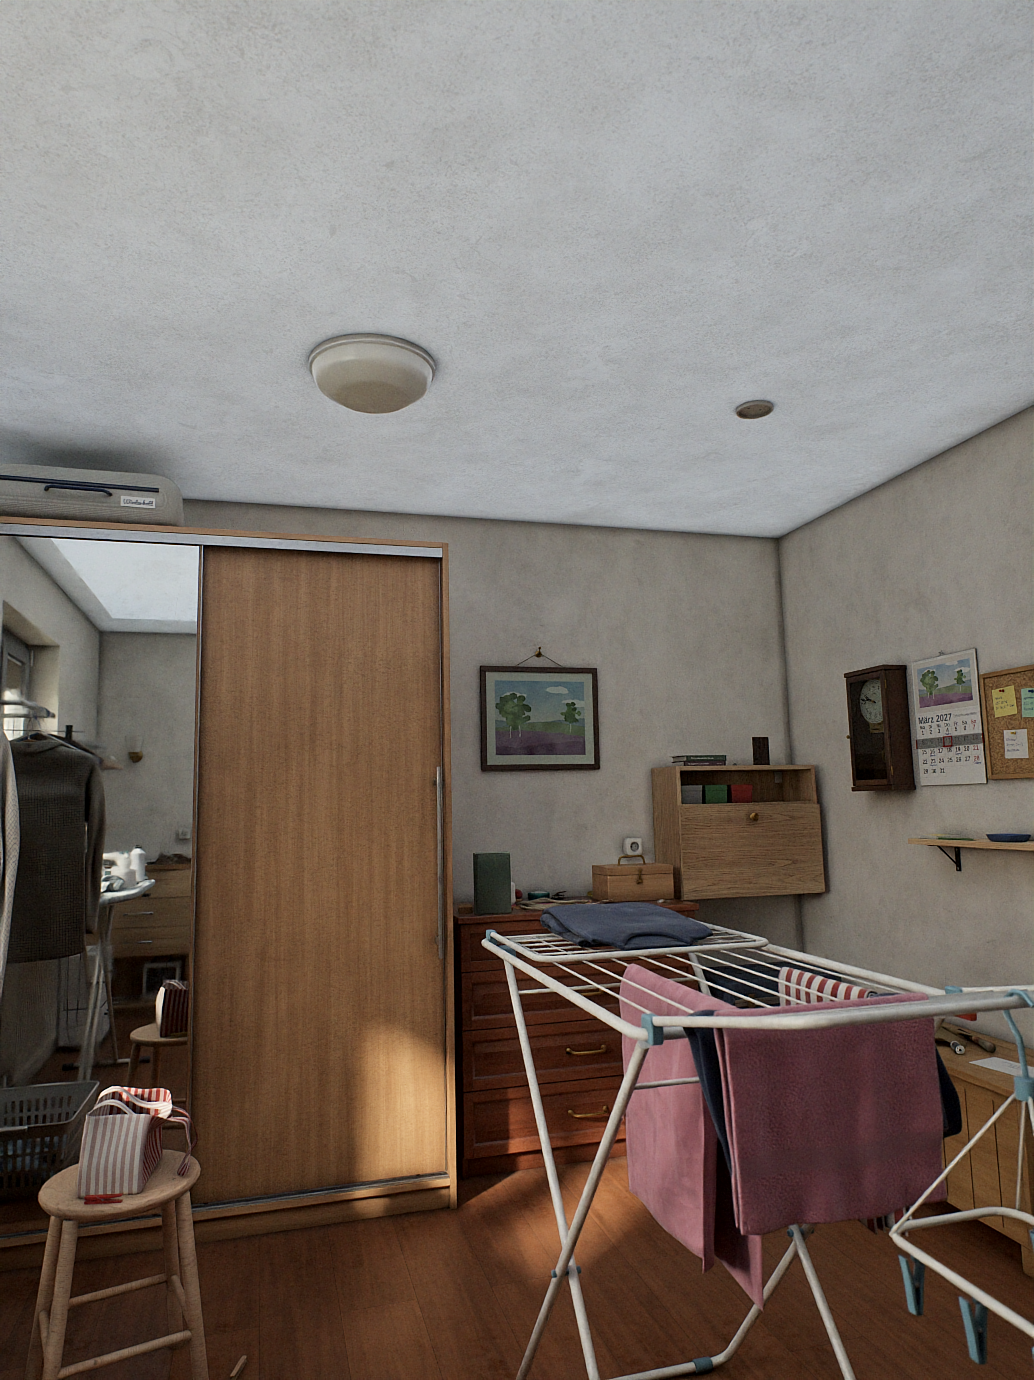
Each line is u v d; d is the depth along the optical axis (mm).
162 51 1393
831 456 3113
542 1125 1713
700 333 2272
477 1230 2599
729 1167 1100
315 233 1843
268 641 2843
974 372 2515
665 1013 1455
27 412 2636
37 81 1445
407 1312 2186
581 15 1345
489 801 3565
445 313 2154
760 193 1750
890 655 3341
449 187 1714
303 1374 1956
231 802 2752
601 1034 3125
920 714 3173
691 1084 1342
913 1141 1105
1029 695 2717
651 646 3843
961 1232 2525
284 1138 2673
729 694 3915
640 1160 1536
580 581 3791
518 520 3743
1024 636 2754
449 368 2426
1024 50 1426
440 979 2855
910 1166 1101
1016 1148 2327
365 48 1396
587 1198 1405
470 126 1561
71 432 2781
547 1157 1672
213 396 2560
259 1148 2651
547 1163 1666
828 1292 2234
